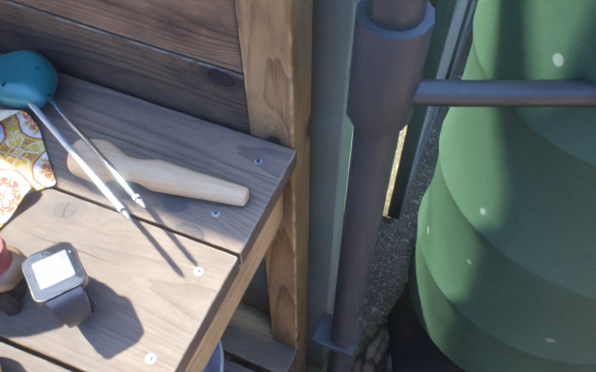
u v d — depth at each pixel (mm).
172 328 452
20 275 443
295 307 883
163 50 542
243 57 494
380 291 1398
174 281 477
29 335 450
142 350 442
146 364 436
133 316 459
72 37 581
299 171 620
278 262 782
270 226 629
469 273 777
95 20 545
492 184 640
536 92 458
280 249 749
